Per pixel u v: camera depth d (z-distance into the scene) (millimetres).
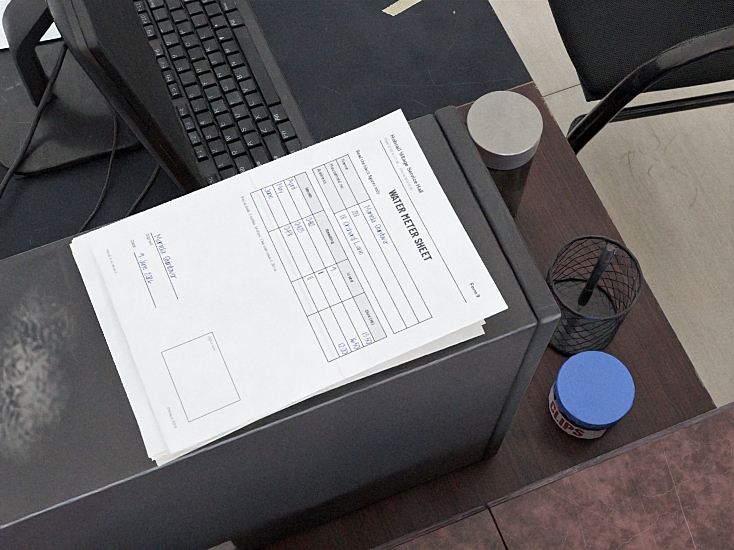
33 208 1035
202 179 1025
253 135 1045
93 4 785
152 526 676
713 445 817
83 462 570
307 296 587
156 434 558
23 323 605
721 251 1843
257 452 616
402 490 900
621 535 788
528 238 1019
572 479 806
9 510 559
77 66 1092
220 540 794
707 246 1848
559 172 1050
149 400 565
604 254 859
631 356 966
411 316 580
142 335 575
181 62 1081
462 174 648
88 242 607
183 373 566
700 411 943
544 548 784
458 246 599
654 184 1902
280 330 578
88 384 589
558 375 894
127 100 800
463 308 582
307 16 1136
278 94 1076
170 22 1104
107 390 588
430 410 688
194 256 597
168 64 1079
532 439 932
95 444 574
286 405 574
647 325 979
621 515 794
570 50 1515
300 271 594
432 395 655
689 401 947
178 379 565
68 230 1024
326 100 1089
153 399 560
